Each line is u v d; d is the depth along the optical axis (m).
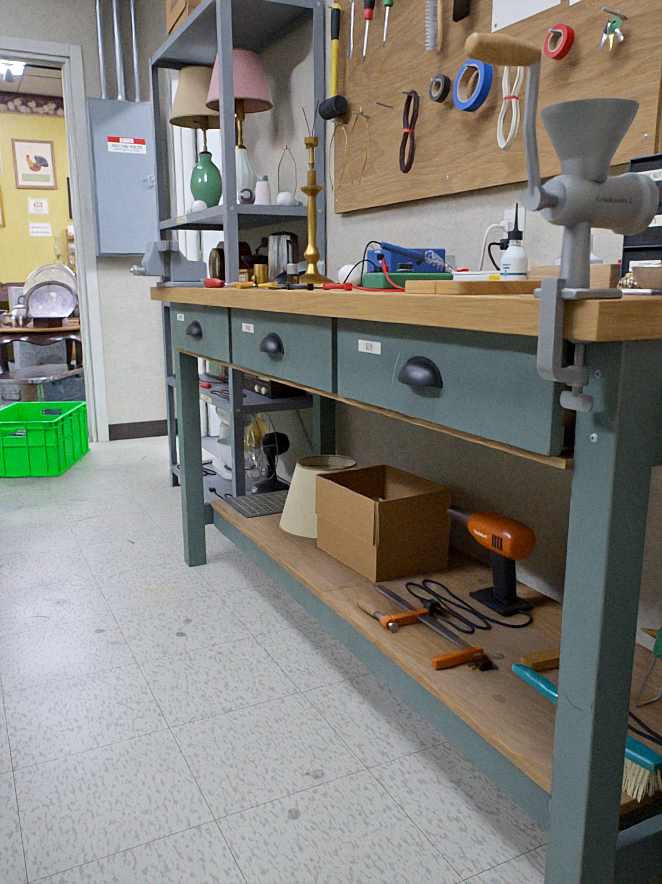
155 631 1.989
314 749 1.488
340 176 2.367
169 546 2.623
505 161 1.677
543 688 1.177
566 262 0.742
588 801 0.880
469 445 1.953
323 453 2.574
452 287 0.955
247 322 1.658
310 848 1.229
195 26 2.635
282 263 2.603
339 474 1.987
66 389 4.735
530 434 0.866
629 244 1.241
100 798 1.349
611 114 0.685
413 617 1.546
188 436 2.342
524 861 1.200
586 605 0.847
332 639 1.941
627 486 0.806
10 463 3.537
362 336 1.199
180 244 4.171
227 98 2.315
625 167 1.424
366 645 1.542
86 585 2.291
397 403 1.123
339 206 2.393
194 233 4.195
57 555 2.541
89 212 4.050
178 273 2.102
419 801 1.338
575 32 1.461
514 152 1.648
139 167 4.025
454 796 1.351
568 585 0.869
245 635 1.965
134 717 1.599
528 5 1.565
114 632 1.985
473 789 1.369
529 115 0.688
